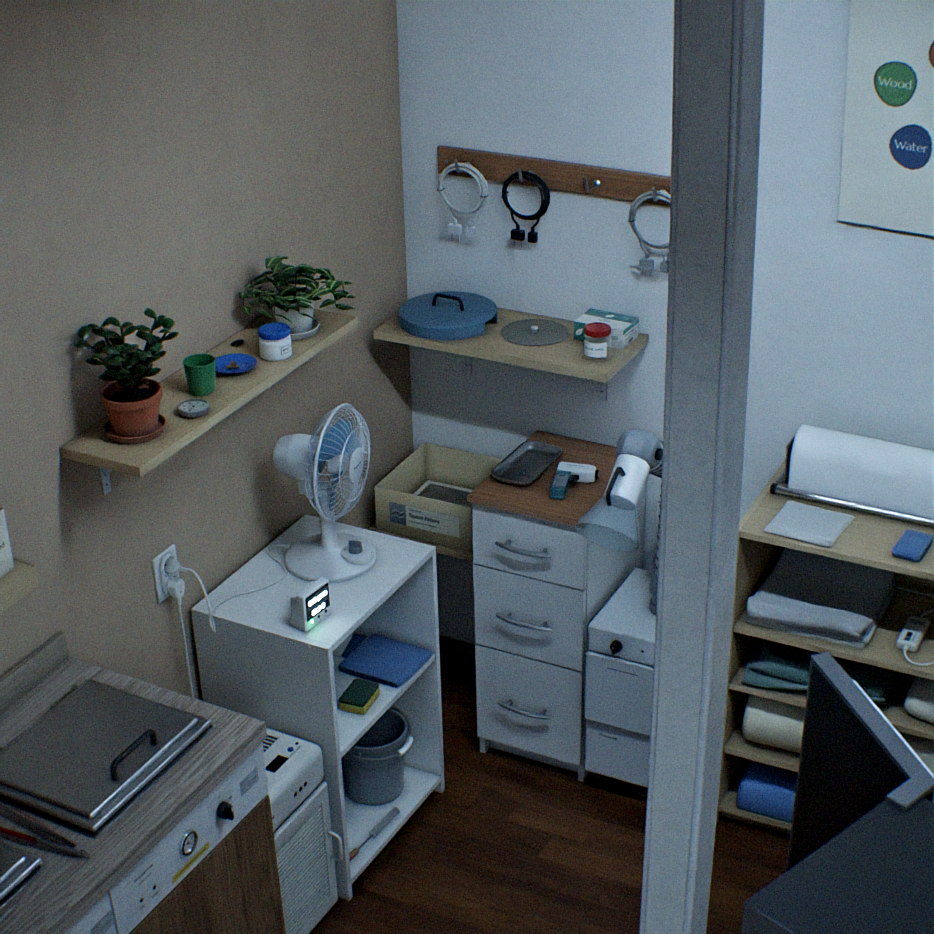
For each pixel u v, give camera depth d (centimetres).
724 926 381.4
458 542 428.0
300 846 368.0
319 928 384.5
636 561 432.1
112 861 279.6
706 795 169.5
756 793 407.4
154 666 367.3
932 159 352.0
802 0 352.8
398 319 419.9
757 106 138.0
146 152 326.9
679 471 151.8
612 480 354.5
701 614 157.6
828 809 335.7
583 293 412.0
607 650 404.3
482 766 438.6
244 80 351.3
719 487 150.9
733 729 408.7
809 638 381.6
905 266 369.0
